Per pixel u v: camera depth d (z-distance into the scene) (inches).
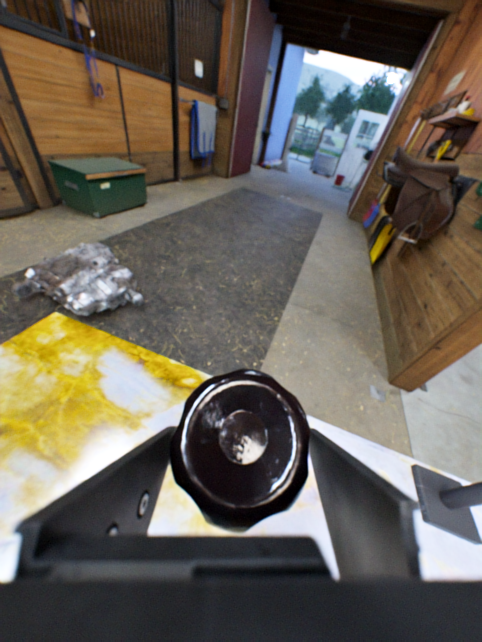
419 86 126.16
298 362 56.68
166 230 95.96
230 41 141.33
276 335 62.27
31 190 82.00
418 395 56.88
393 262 86.80
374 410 50.84
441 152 76.02
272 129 286.53
